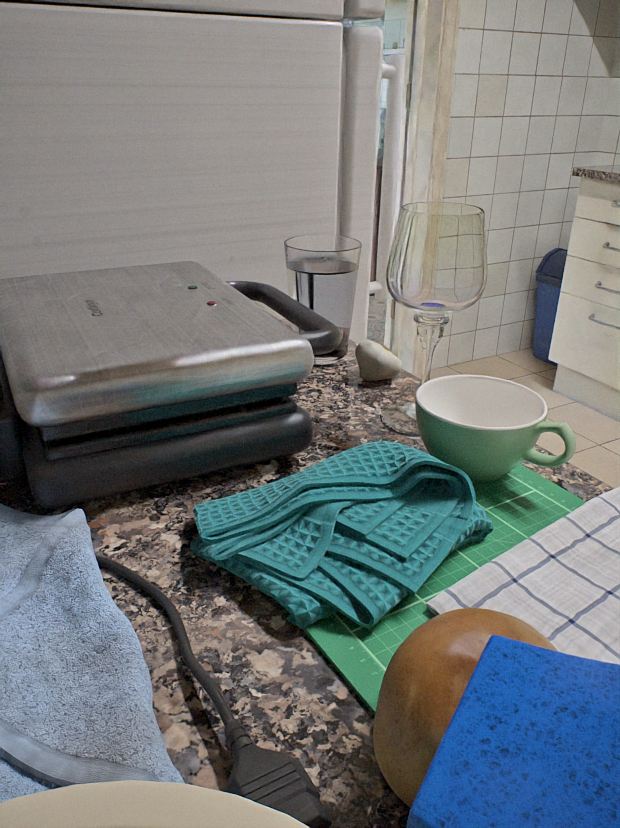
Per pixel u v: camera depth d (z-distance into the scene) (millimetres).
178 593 407
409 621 384
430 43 2545
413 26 2626
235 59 789
